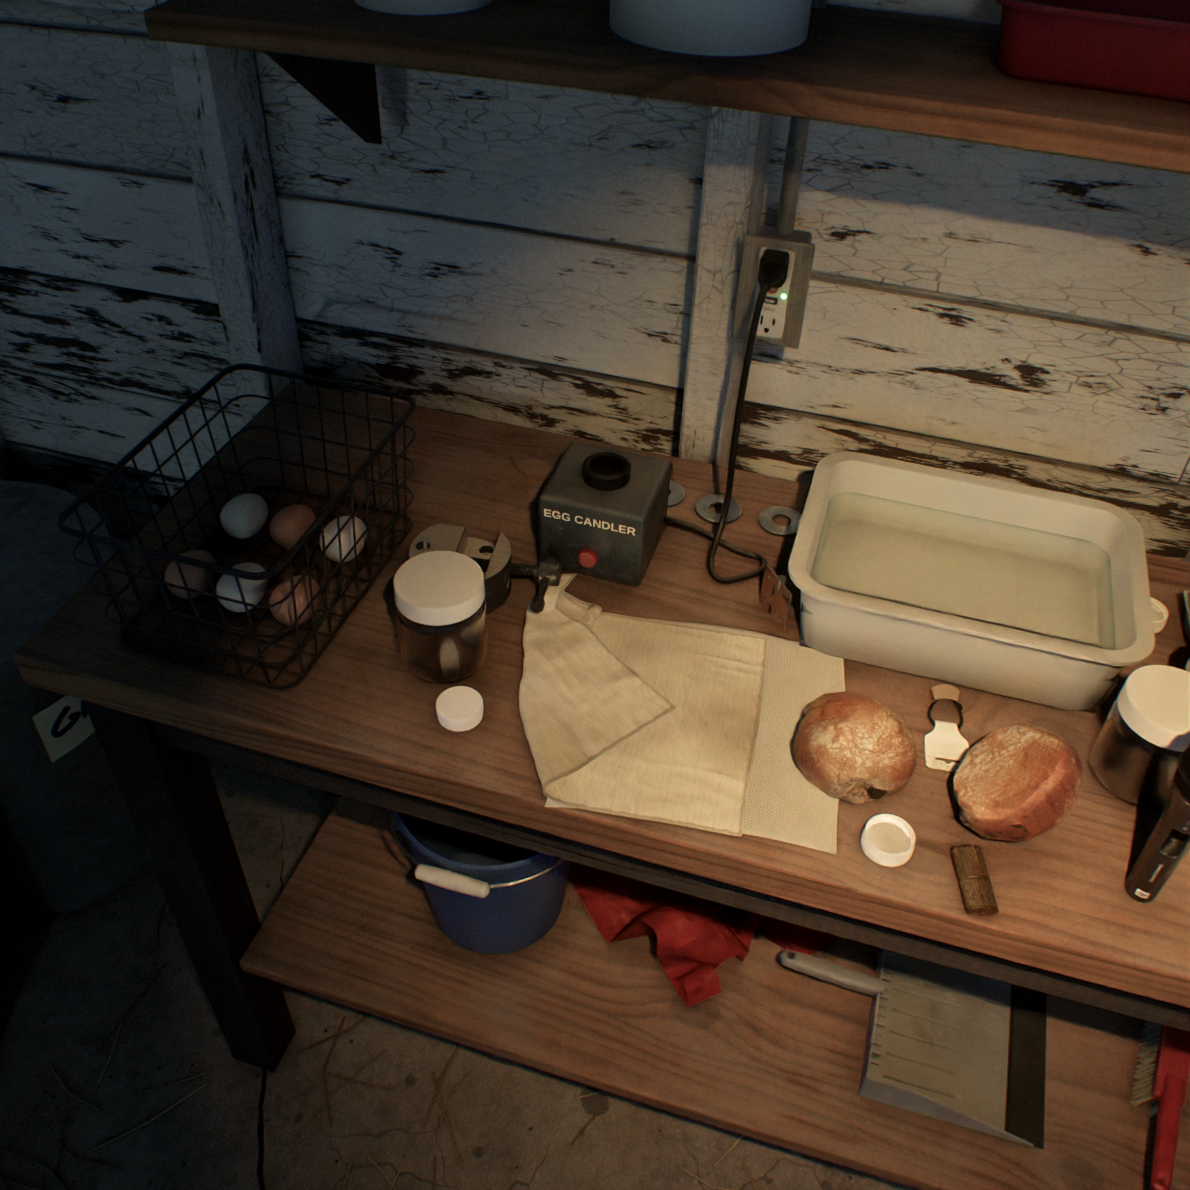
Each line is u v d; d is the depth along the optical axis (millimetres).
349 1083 1581
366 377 1504
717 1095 1285
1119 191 1068
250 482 1234
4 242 1548
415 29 849
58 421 1754
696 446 1295
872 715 907
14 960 1707
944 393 1259
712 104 796
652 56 809
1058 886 860
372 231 1357
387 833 1554
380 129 1154
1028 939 829
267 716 972
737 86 782
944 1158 1235
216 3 900
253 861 1862
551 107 1188
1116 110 751
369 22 862
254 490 1216
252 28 865
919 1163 1230
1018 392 1231
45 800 1593
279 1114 1543
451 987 1380
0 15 1319
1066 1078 1308
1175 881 865
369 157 1294
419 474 1253
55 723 1525
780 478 1268
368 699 991
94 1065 1586
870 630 1002
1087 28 752
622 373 1376
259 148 1303
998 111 741
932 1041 1337
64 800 1617
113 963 1710
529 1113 1557
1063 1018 1367
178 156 1372
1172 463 1228
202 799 1225
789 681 1021
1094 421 1225
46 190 1467
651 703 993
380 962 1403
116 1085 1565
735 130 1052
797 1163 1513
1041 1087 1298
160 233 1456
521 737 962
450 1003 1364
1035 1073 1310
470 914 1337
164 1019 1644
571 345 1373
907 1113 1274
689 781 928
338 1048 1620
